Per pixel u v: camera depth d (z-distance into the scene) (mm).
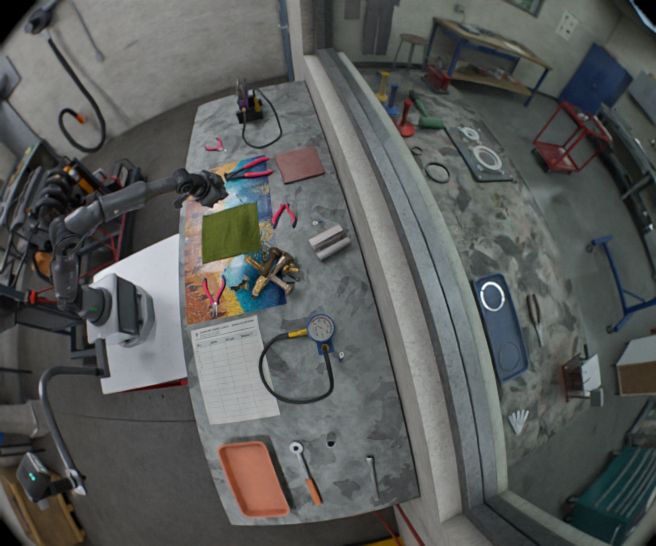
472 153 834
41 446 986
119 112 1932
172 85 1996
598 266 1708
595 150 2435
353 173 622
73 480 184
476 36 1560
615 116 1594
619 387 1223
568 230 1818
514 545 172
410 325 508
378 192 605
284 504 496
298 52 988
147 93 1919
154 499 1088
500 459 407
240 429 567
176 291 770
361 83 772
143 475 1150
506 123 2275
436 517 388
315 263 706
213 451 542
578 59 1636
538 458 1204
